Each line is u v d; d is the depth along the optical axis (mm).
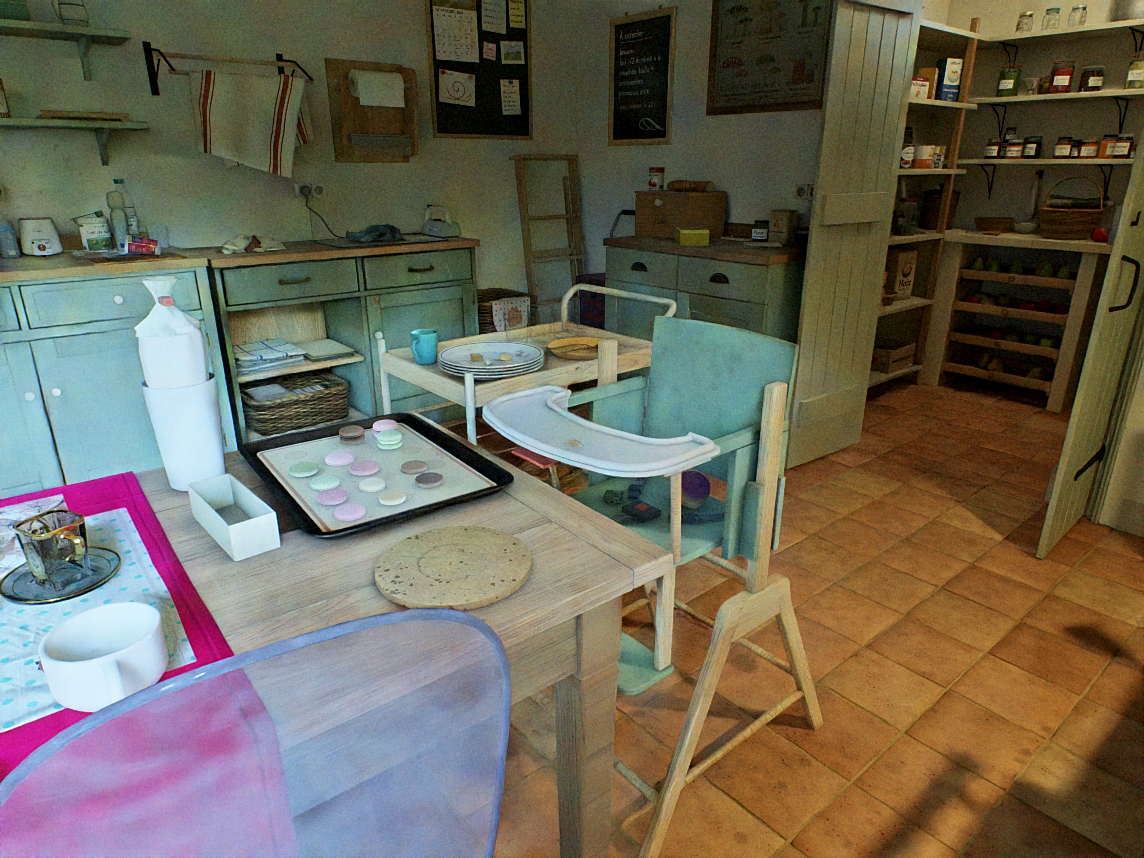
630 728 1677
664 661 1369
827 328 2956
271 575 882
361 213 3559
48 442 2479
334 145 3380
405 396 3446
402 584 845
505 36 3796
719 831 1419
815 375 2996
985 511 2725
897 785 1525
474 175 3901
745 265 2928
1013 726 1684
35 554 816
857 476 3030
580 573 887
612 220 4190
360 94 3259
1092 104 3701
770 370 1397
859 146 2756
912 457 3225
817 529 2593
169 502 1072
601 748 1022
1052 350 3751
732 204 3540
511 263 4203
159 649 678
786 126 3232
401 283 3274
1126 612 2112
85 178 2822
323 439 1301
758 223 3316
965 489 2908
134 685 655
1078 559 2399
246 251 2927
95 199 2860
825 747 1624
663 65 3663
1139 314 2437
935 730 1672
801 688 1595
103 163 2826
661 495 1542
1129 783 1535
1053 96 3593
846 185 2773
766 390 1257
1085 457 2433
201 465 1101
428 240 3333
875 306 3164
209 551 937
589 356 1870
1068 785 1525
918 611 2116
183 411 1060
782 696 1779
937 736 1655
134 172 2919
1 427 2391
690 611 1825
